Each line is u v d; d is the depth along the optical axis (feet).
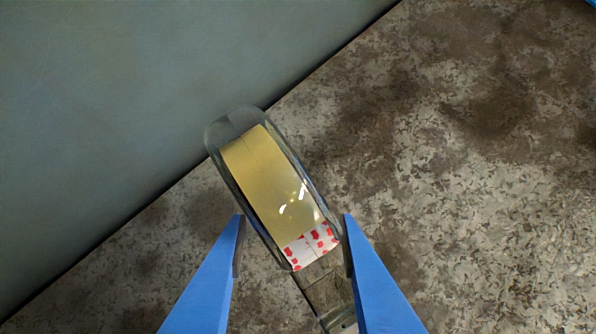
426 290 1.211
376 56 1.446
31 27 0.795
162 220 1.360
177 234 1.340
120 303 1.297
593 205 1.228
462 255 1.228
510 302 1.178
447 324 1.179
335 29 1.446
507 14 1.438
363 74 1.432
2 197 1.032
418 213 1.277
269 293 1.257
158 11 0.947
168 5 0.953
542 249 1.209
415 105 1.379
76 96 0.965
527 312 1.166
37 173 1.050
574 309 1.155
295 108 1.423
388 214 1.286
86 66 0.928
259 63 1.309
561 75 1.354
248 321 1.240
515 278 1.194
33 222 1.161
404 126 1.362
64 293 1.325
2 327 1.315
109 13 0.875
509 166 1.288
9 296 1.323
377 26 1.480
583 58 1.362
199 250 1.318
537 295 1.176
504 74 1.376
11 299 1.340
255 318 1.240
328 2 1.317
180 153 1.373
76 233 1.317
